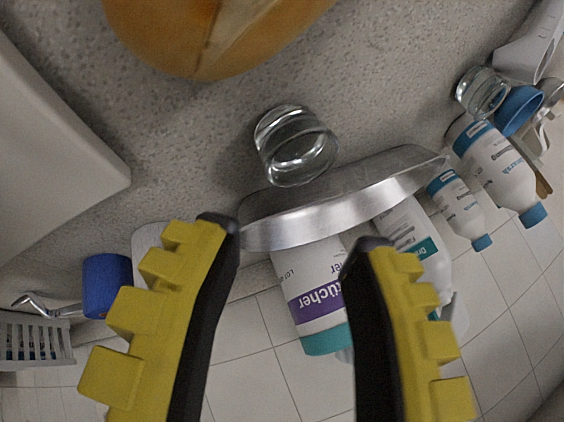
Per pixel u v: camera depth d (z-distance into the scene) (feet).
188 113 0.363
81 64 0.209
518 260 1.019
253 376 1.038
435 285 0.816
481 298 0.993
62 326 0.972
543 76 0.548
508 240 1.092
